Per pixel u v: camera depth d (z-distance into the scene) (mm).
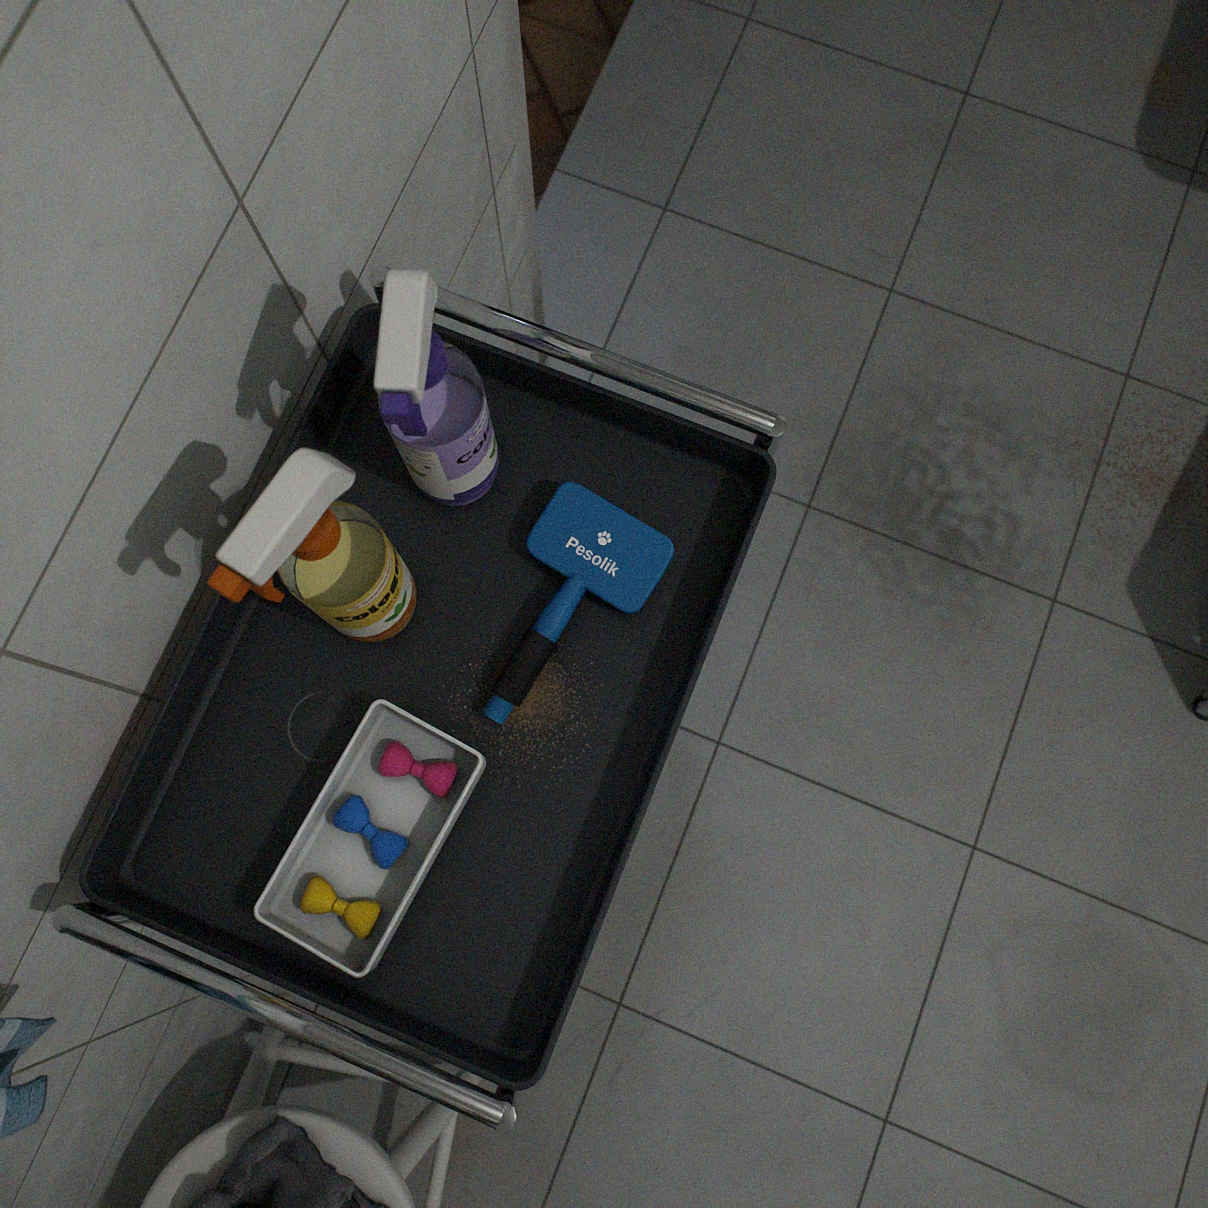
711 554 783
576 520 759
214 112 571
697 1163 1435
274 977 680
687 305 1703
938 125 1768
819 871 1515
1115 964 1484
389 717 757
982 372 1674
